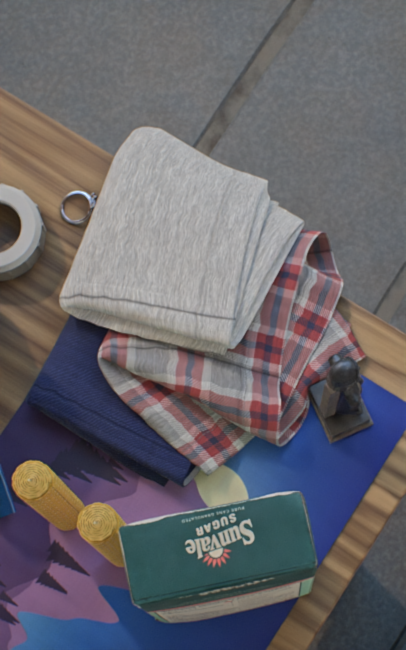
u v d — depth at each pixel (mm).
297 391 933
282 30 1926
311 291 946
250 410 919
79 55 1920
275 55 1919
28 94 1910
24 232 949
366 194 1875
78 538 928
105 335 942
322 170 1882
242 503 755
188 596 771
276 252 943
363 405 932
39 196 975
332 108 1899
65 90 1910
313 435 939
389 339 952
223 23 1925
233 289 927
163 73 1913
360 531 927
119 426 926
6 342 956
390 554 1781
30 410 945
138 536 752
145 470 933
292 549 750
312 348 939
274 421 919
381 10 1926
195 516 754
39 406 927
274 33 1925
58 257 967
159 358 925
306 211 1872
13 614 919
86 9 1933
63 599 921
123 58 1918
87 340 939
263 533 751
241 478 934
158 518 755
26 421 944
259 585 785
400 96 1901
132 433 925
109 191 951
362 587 1774
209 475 935
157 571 748
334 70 1910
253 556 749
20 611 920
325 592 920
